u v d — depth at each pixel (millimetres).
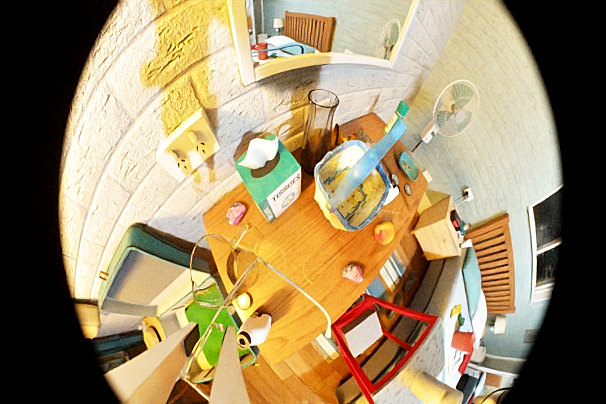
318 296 290
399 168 461
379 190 321
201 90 127
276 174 244
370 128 514
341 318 763
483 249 514
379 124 539
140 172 99
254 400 503
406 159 476
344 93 368
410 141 1118
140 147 82
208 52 94
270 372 676
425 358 195
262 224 332
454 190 809
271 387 608
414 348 236
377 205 271
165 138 121
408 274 1103
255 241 316
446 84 494
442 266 843
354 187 149
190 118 135
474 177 555
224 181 318
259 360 709
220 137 221
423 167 1094
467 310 454
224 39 95
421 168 1123
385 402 144
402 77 458
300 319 265
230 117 207
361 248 341
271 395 566
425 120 851
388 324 916
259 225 330
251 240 315
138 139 73
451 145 699
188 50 69
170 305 283
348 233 351
